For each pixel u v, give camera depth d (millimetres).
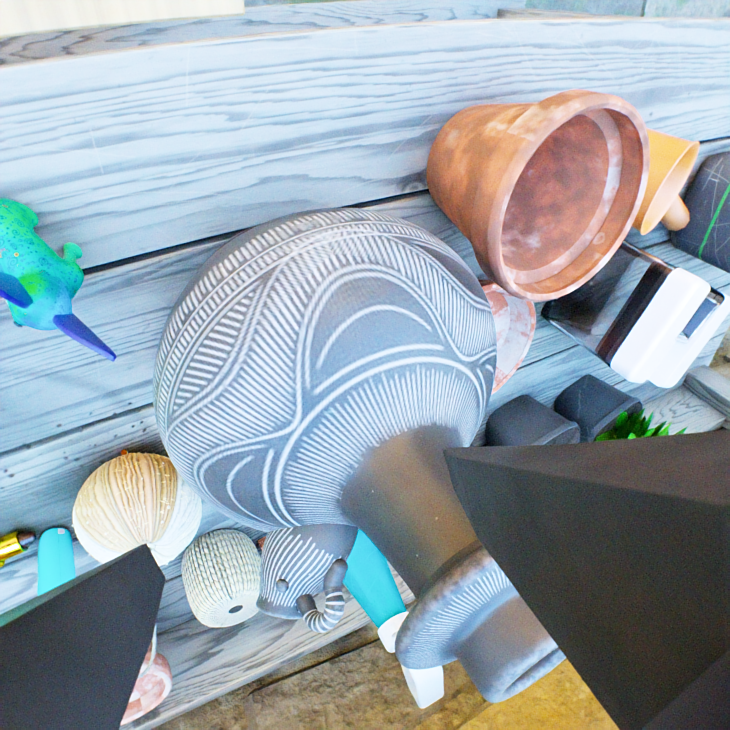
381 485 198
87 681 75
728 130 479
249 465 209
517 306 458
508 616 156
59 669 71
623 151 301
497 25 305
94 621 81
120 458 349
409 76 300
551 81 349
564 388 624
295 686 521
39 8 232
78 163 246
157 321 320
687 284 388
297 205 319
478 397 244
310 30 265
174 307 226
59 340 296
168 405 213
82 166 248
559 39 331
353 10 792
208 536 459
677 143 363
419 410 210
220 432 204
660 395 798
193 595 426
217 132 270
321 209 233
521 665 147
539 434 527
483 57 314
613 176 316
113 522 314
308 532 236
